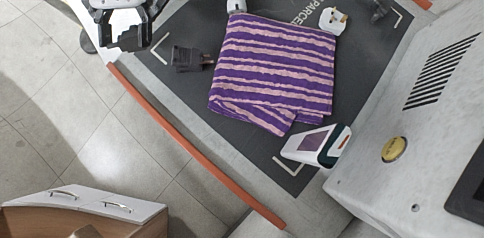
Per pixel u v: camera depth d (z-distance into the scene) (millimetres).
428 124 178
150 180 1081
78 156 1092
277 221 301
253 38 330
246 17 327
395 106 273
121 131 1127
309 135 224
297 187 322
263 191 323
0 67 1193
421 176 145
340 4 386
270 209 317
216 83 314
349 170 275
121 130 1128
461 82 174
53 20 1267
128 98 1163
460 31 236
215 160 331
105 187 1064
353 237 280
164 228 945
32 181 1058
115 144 1112
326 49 338
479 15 230
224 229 1040
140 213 805
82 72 1192
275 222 300
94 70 1195
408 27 382
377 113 319
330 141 160
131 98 1163
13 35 1239
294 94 324
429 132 170
